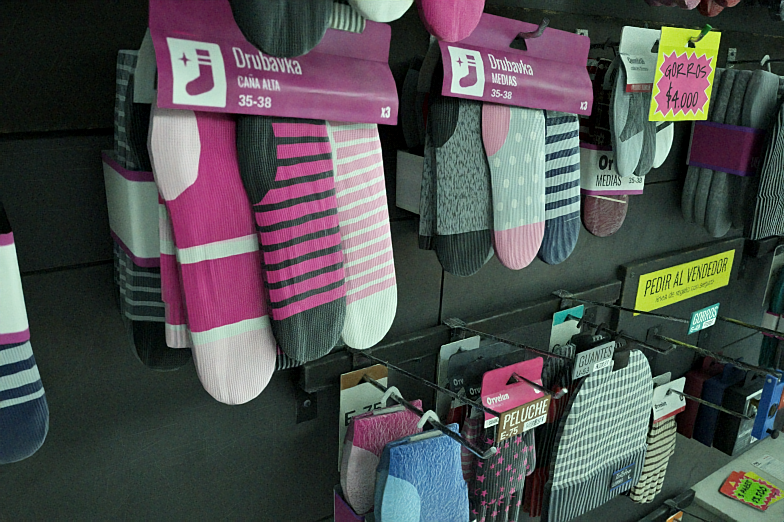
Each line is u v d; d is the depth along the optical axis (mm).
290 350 509
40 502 608
